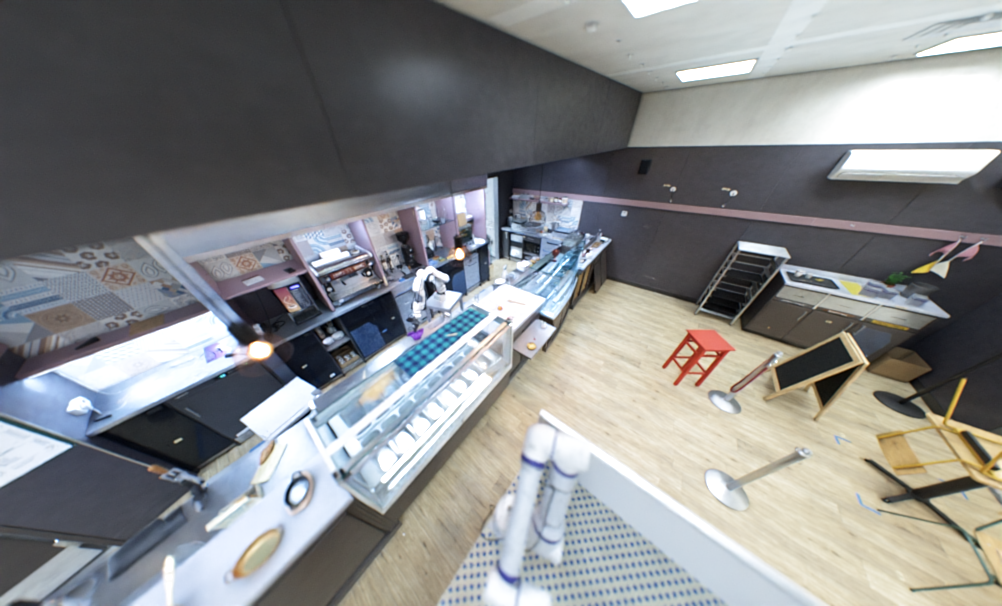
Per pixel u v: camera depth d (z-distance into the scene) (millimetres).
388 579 1740
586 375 3157
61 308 1745
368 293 3184
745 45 1677
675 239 4089
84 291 1792
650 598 1112
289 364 2639
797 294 3130
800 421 2565
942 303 2751
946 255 2589
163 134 622
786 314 3281
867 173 2547
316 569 1357
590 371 3208
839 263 3085
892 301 2709
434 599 1656
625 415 2689
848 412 2626
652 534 1215
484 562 1226
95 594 1122
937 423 1834
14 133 491
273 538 1100
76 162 550
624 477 1077
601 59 1847
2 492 1445
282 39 715
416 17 959
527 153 1868
